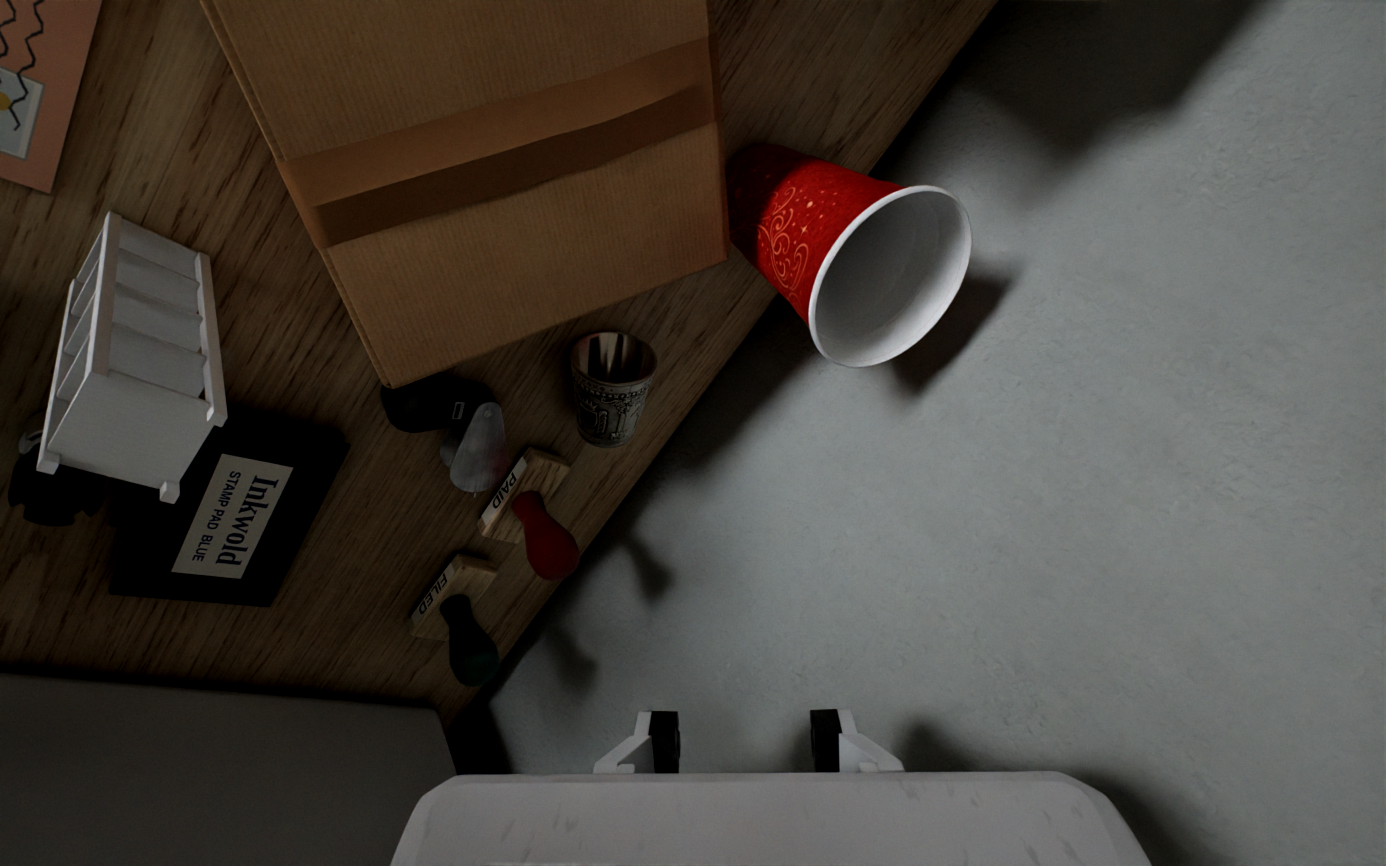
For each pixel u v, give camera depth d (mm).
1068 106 367
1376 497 253
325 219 256
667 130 292
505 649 522
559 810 225
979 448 352
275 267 312
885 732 347
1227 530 279
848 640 371
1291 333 282
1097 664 296
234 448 336
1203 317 303
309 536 397
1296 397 275
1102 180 346
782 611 402
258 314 320
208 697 412
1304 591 260
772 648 400
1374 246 272
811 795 223
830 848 203
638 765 266
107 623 375
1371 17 291
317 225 256
